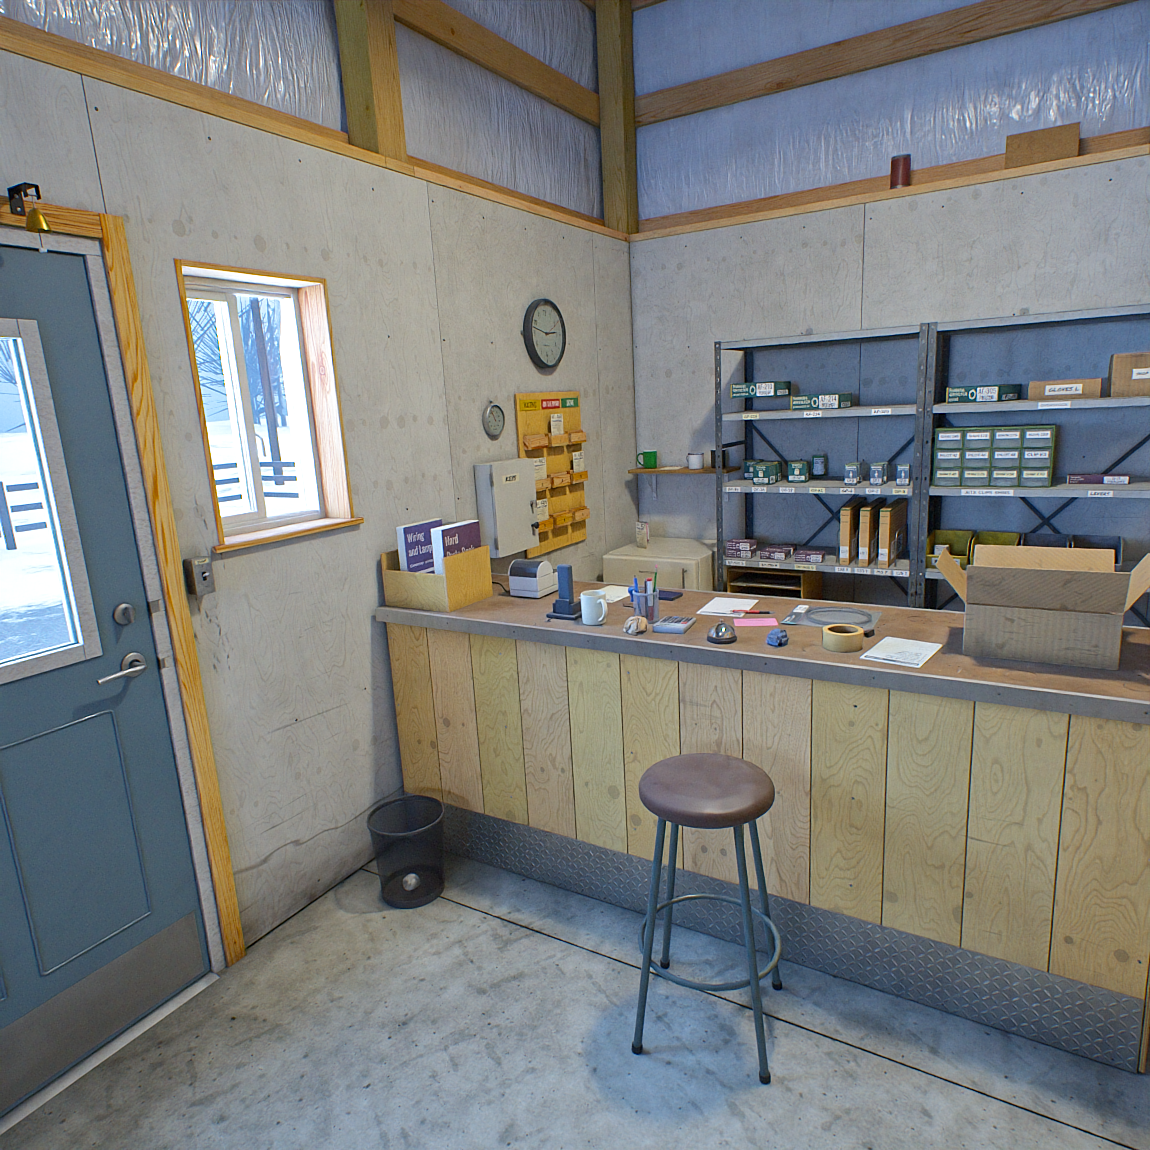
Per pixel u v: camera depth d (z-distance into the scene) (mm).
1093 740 1785
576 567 4041
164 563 2145
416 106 3083
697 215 4215
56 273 1893
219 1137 1852
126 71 2149
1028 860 1912
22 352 1841
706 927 2435
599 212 4356
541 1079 1958
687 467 4309
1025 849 1910
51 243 1871
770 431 4102
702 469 4151
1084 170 3227
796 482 3772
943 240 3527
